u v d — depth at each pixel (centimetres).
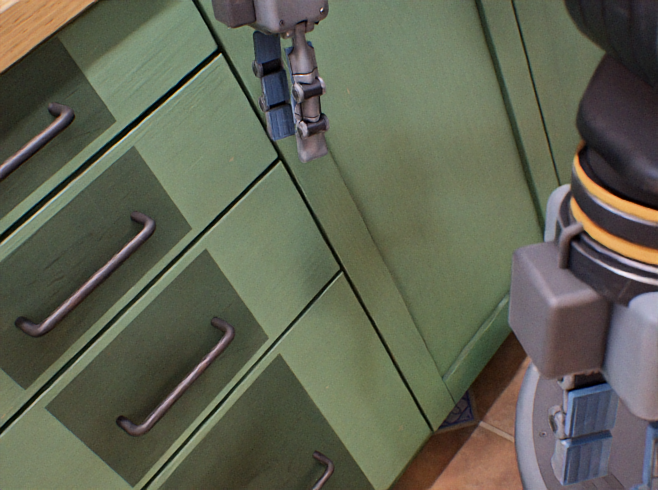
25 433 65.4
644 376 23.6
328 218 83.8
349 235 86.8
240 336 79.4
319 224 83.5
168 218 69.6
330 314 88.1
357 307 91.0
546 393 90.6
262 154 75.2
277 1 55.2
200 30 66.9
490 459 116.5
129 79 63.5
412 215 95.1
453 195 99.8
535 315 25.3
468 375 112.2
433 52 89.9
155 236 69.2
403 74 87.4
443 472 117.9
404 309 97.4
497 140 103.3
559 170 114.5
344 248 86.8
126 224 66.8
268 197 77.1
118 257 63.0
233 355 79.5
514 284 26.7
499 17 95.1
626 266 23.1
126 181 65.7
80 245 64.4
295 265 82.2
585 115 23.9
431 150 94.3
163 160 67.7
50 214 61.8
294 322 84.8
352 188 86.5
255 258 78.1
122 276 67.9
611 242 23.2
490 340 113.8
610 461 82.0
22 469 66.1
